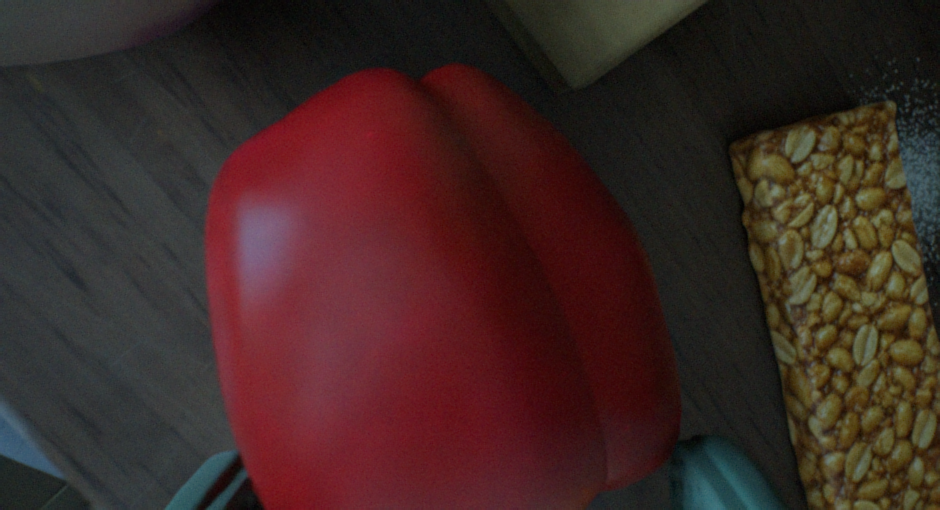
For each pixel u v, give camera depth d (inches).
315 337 3.03
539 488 3.17
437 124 3.18
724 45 6.34
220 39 5.30
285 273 3.06
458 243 3.04
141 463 5.29
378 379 3.02
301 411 3.05
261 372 3.10
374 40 5.58
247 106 5.36
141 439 5.29
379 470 3.03
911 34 6.84
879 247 6.16
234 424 3.37
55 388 5.13
